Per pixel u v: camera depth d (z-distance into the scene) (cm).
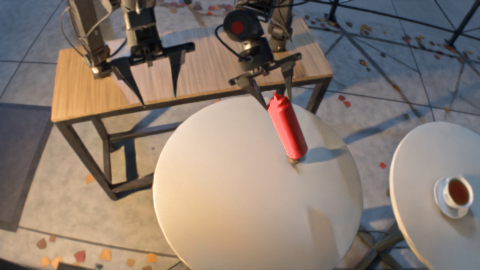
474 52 251.1
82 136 170.6
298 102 196.6
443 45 248.8
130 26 44.4
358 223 82.1
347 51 227.4
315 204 84.2
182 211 80.2
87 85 98.1
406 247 151.5
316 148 93.8
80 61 103.5
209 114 97.0
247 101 101.0
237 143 92.4
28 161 157.5
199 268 72.9
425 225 82.8
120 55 106.2
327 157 92.5
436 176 92.0
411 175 91.5
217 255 75.0
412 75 221.7
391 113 199.2
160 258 140.3
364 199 164.9
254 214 81.4
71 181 155.7
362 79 213.2
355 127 190.2
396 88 211.7
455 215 83.5
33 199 147.7
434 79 222.6
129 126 176.9
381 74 218.1
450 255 78.1
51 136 168.6
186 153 89.2
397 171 91.8
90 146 167.7
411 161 94.2
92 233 142.7
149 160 166.7
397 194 87.6
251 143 92.8
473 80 229.0
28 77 190.4
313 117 99.9
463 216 85.0
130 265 136.6
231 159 89.5
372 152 181.5
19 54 201.2
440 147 98.2
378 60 226.0
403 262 147.0
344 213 83.4
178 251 74.6
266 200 83.8
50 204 147.6
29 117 172.6
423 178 91.2
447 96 214.4
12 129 167.0
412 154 95.7
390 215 160.8
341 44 231.1
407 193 88.0
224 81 103.4
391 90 210.6
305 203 84.2
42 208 145.9
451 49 247.0
